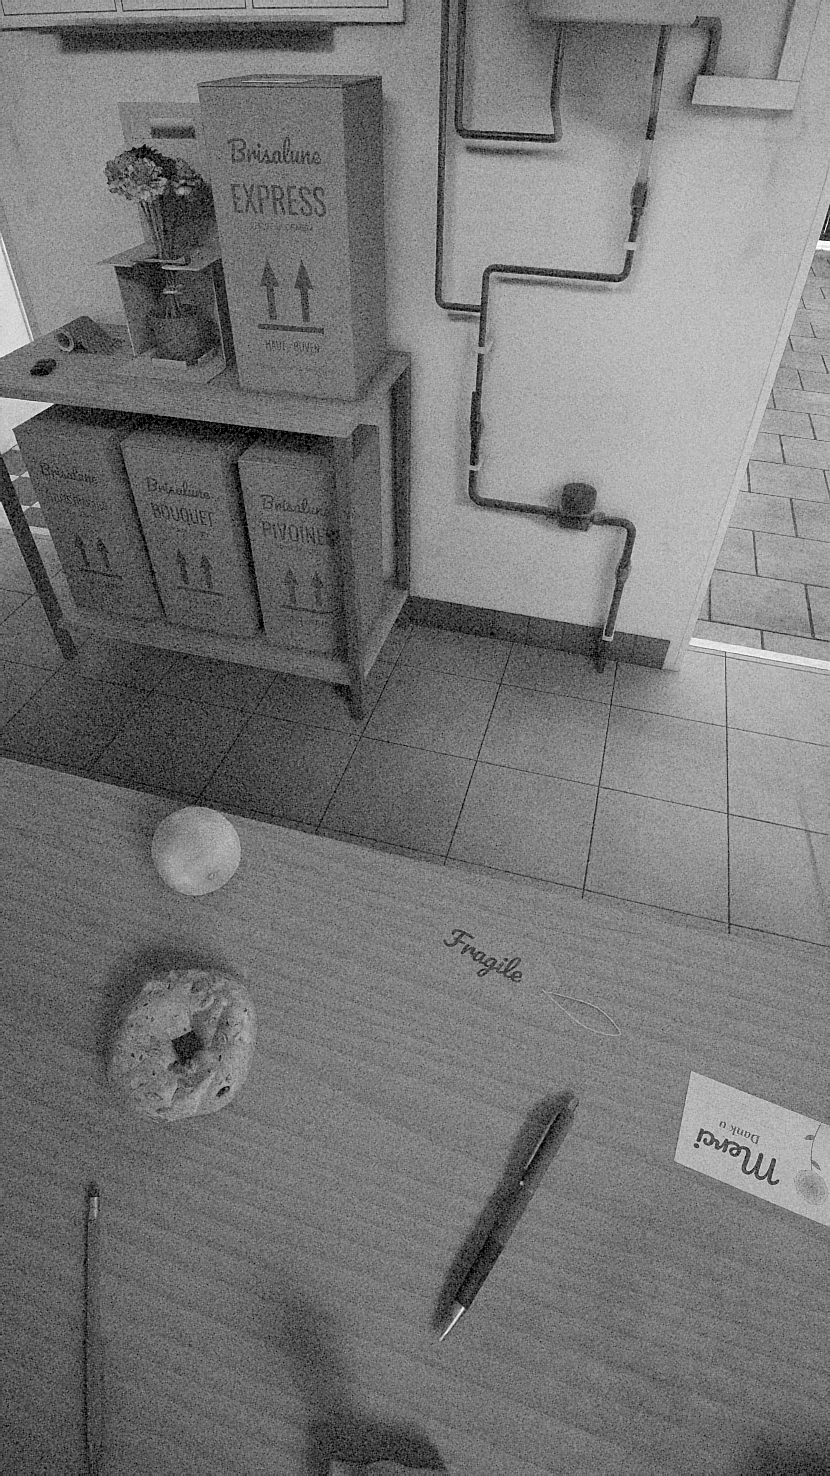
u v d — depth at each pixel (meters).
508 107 1.358
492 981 0.494
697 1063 0.456
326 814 1.739
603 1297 0.371
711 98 1.240
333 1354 0.354
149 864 0.558
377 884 0.547
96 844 0.571
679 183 1.365
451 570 2.097
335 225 1.287
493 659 2.144
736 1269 0.379
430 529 2.026
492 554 2.025
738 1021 0.475
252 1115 0.433
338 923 0.524
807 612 2.325
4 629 2.232
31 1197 0.400
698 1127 0.429
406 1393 0.343
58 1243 0.385
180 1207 0.398
